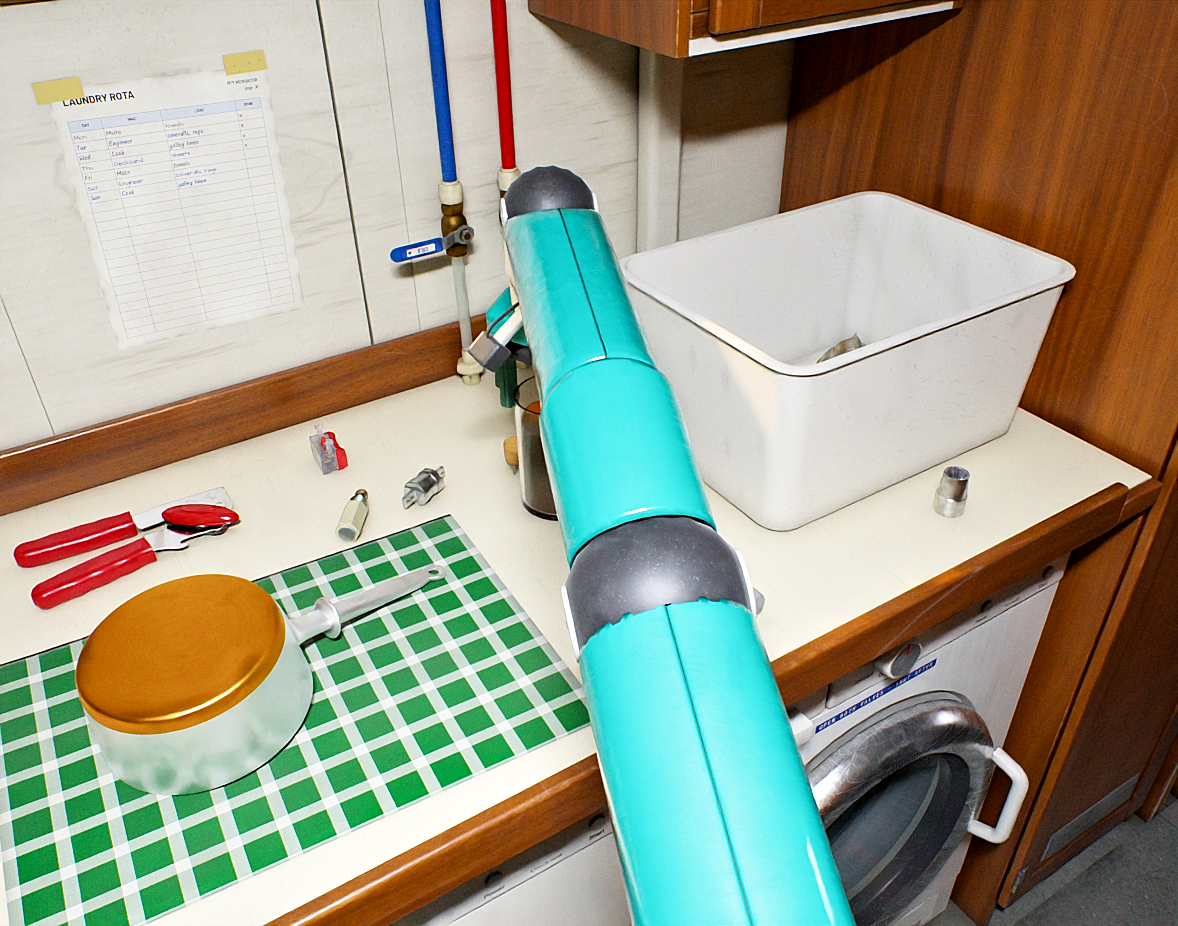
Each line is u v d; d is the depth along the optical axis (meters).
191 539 1.027
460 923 0.882
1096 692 1.288
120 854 0.729
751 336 1.230
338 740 0.810
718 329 0.946
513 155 1.150
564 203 0.795
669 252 1.105
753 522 1.033
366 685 0.858
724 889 0.429
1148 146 0.985
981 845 1.552
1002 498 1.058
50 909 0.694
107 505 1.077
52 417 1.054
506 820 0.726
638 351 0.621
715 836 0.441
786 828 0.447
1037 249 1.082
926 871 1.354
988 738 1.230
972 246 1.139
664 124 1.237
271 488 1.097
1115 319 1.075
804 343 1.287
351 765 0.790
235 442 1.167
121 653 0.774
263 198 1.058
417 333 1.233
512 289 0.882
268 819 0.750
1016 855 1.498
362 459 1.139
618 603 0.517
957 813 1.319
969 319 0.978
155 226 1.014
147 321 1.057
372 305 1.190
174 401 1.114
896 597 0.903
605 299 0.660
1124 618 1.208
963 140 1.160
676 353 1.030
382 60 1.055
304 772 0.785
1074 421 1.160
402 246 1.101
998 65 1.092
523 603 0.941
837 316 1.298
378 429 1.189
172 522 1.024
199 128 0.991
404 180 1.134
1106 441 1.133
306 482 1.105
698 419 1.043
